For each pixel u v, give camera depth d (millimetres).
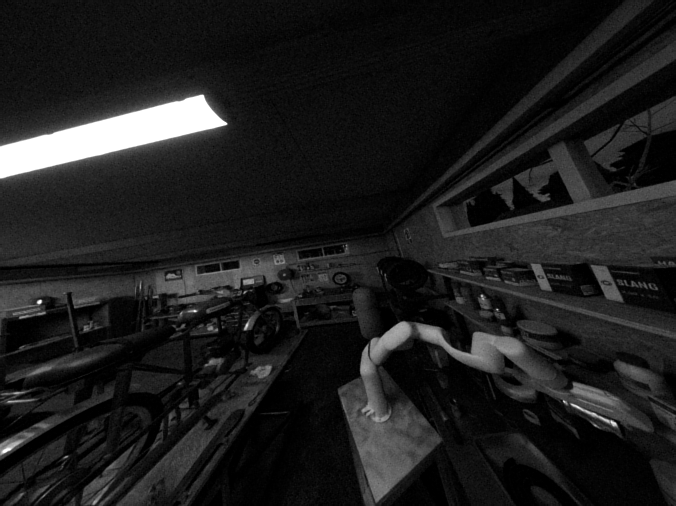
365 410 704
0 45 335
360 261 3485
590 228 432
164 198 1049
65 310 2715
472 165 701
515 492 410
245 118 575
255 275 3686
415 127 739
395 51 365
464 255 991
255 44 389
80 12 309
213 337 3178
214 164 793
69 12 308
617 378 397
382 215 2531
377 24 364
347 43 367
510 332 612
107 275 3606
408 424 643
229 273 3783
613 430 335
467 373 735
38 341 2566
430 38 351
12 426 1632
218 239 2550
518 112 492
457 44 369
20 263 1924
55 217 1091
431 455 550
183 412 937
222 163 794
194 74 405
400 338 606
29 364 2608
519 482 424
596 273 357
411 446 571
